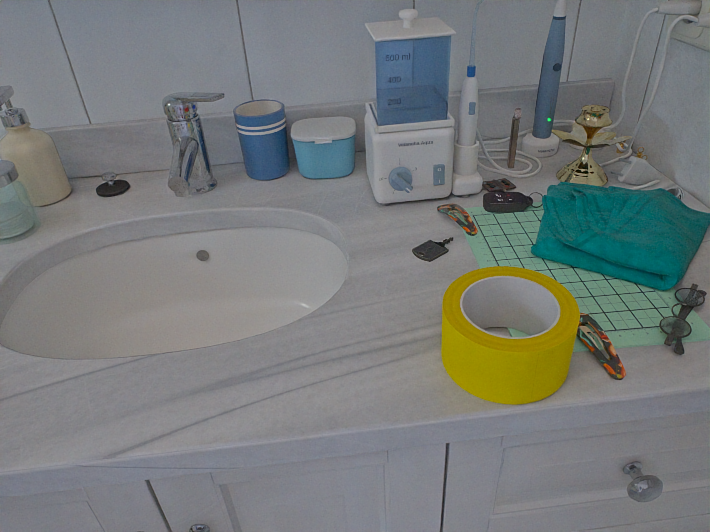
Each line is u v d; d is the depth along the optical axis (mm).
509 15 806
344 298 572
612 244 552
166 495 504
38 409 469
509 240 640
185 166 696
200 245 781
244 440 431
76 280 742
